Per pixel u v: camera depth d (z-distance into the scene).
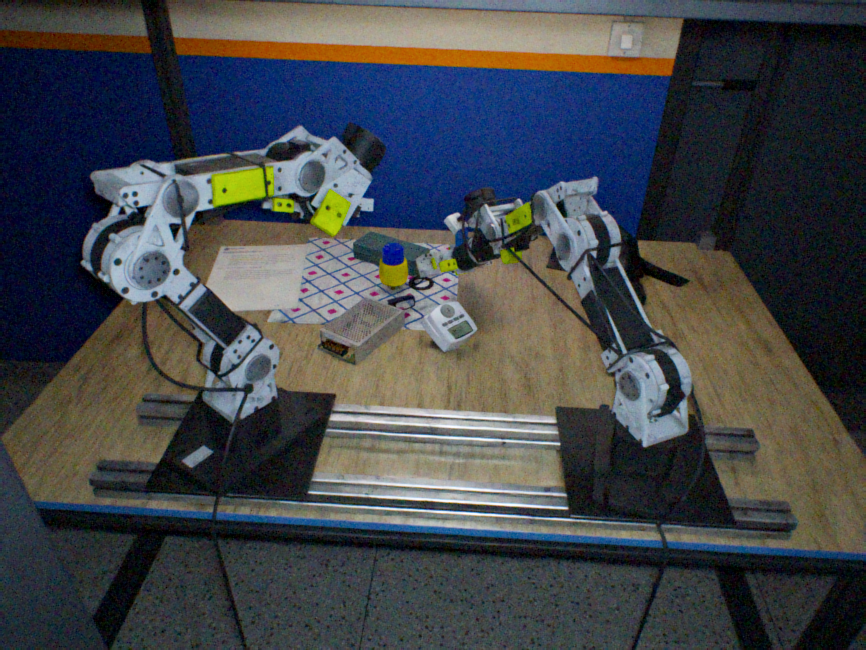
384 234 1.673
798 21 0.528
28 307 2.073
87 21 1.568
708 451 0.991
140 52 1.602
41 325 2.112
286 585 1.630
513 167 1.713
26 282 2.018
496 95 1.610
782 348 1.302
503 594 1.627
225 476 0.910
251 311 1.359
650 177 1.695
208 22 1.553
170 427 1.067
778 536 0.909
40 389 2.219
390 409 1.059
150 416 1.063
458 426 1.030
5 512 0.553
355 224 1.836
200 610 1.568
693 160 1.893
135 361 1.209
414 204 1.790
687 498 0.913
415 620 1.563
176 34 1.573
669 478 0.930
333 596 1.609
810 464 1.039
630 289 0.944
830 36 1.685
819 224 1.983
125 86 1.652
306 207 0.958
